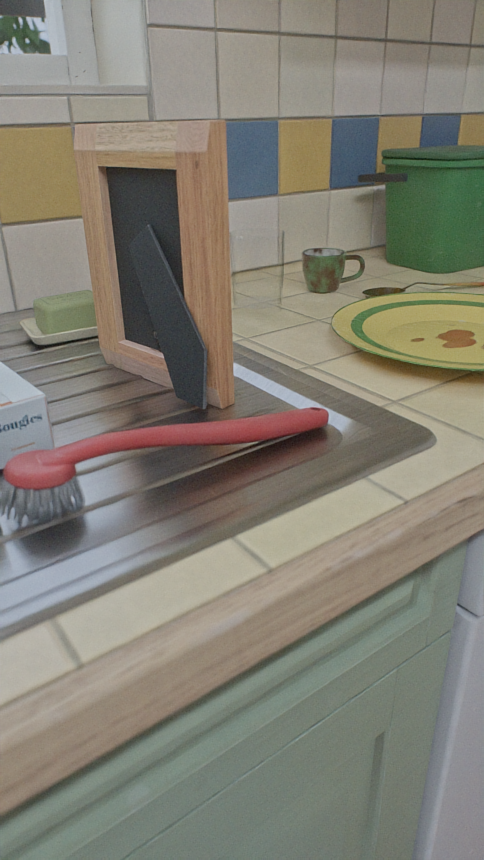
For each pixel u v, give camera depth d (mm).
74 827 343
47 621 296
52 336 666
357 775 531
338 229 1049
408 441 441
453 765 611
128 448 392
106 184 527
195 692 294
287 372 570
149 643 281
